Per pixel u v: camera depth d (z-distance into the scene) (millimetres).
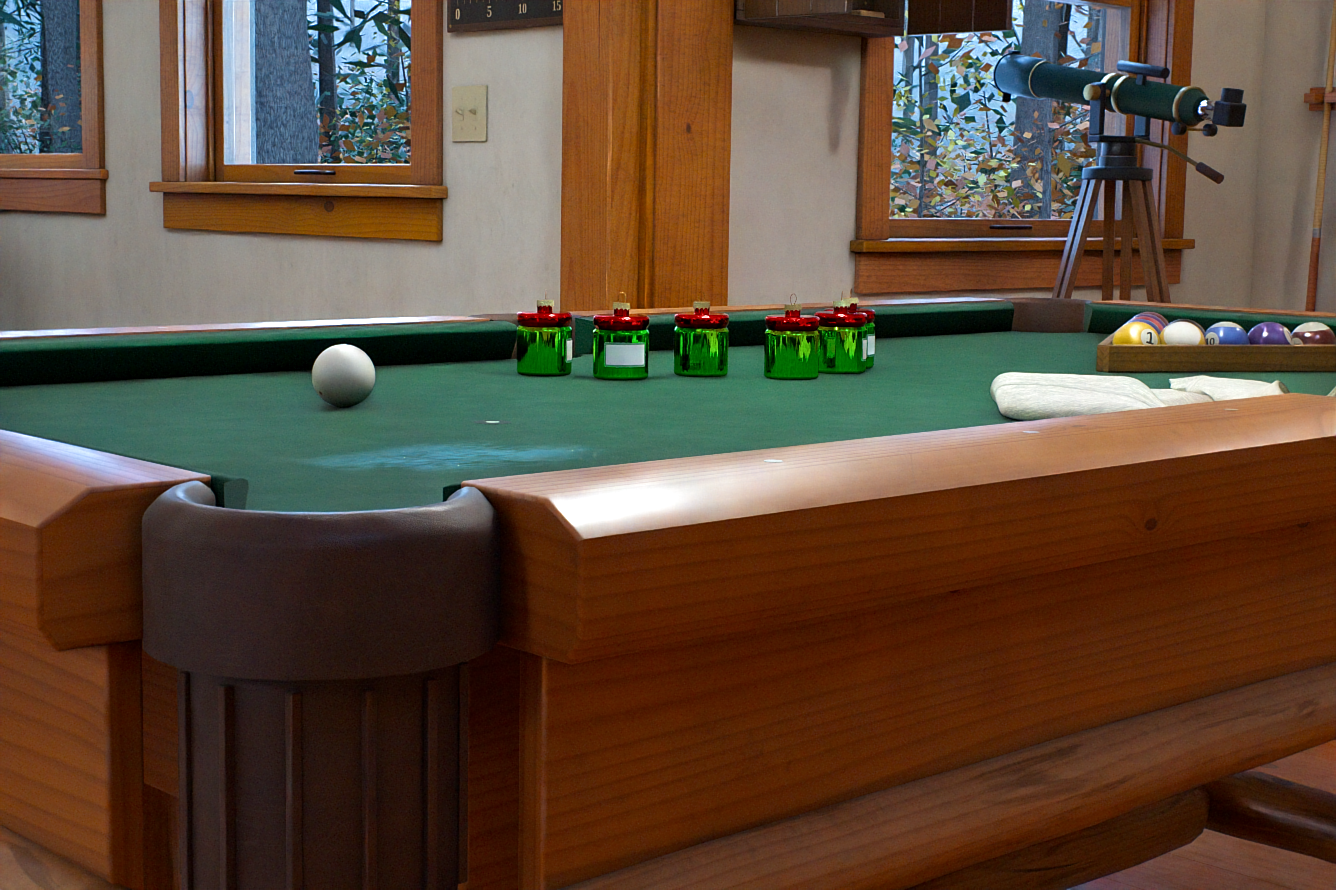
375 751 954
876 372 2267
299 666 924
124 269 5227
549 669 1014
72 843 1060
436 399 1890
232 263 4834
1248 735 1438
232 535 923
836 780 1176
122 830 1035
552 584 983
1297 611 1529
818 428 1707
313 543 918
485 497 1016
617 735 1051
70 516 984
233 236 4822
